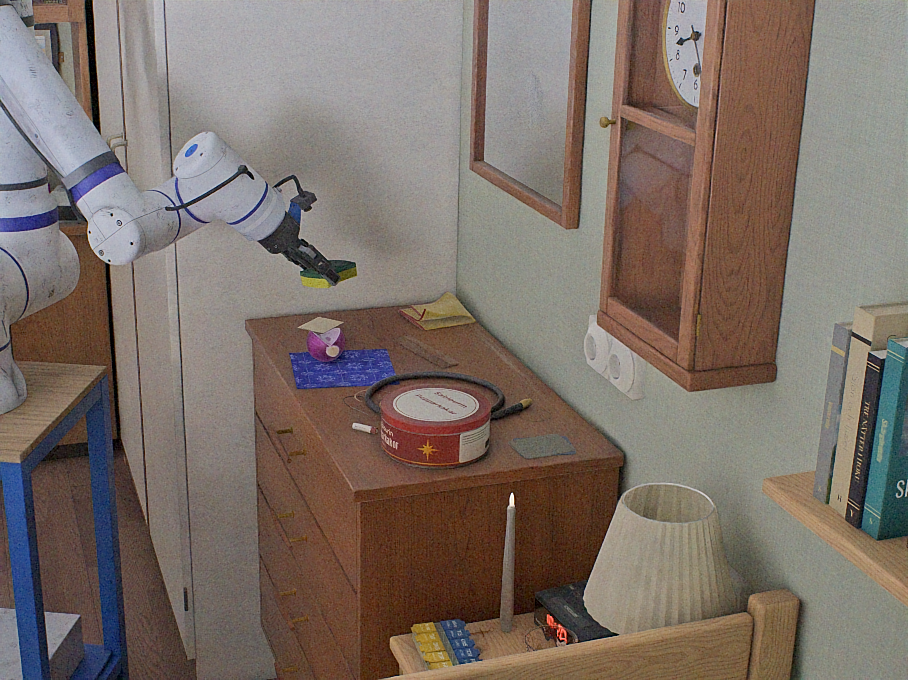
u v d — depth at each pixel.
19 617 2.345
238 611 2.900
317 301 2.724
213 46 2.485
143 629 3.161
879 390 1.273
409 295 2.790
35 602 2.336
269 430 2.376
